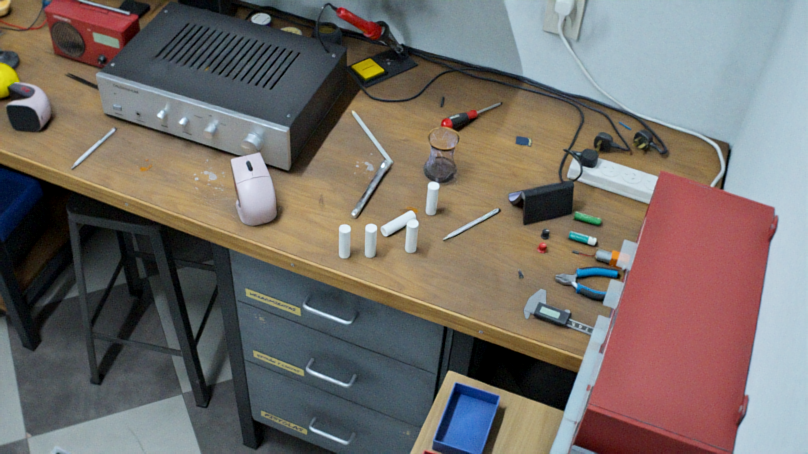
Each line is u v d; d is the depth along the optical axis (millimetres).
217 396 2442
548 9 1821
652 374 901
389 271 1591
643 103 1892
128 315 2609
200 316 2620
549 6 1816
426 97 1916
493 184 1748
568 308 1553
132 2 2075
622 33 1800
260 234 1636
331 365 1874
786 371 742
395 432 1959
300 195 1706
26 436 2321
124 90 1752
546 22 1844
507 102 1917
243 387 2128
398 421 1922
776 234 1013
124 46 1860
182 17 1890
